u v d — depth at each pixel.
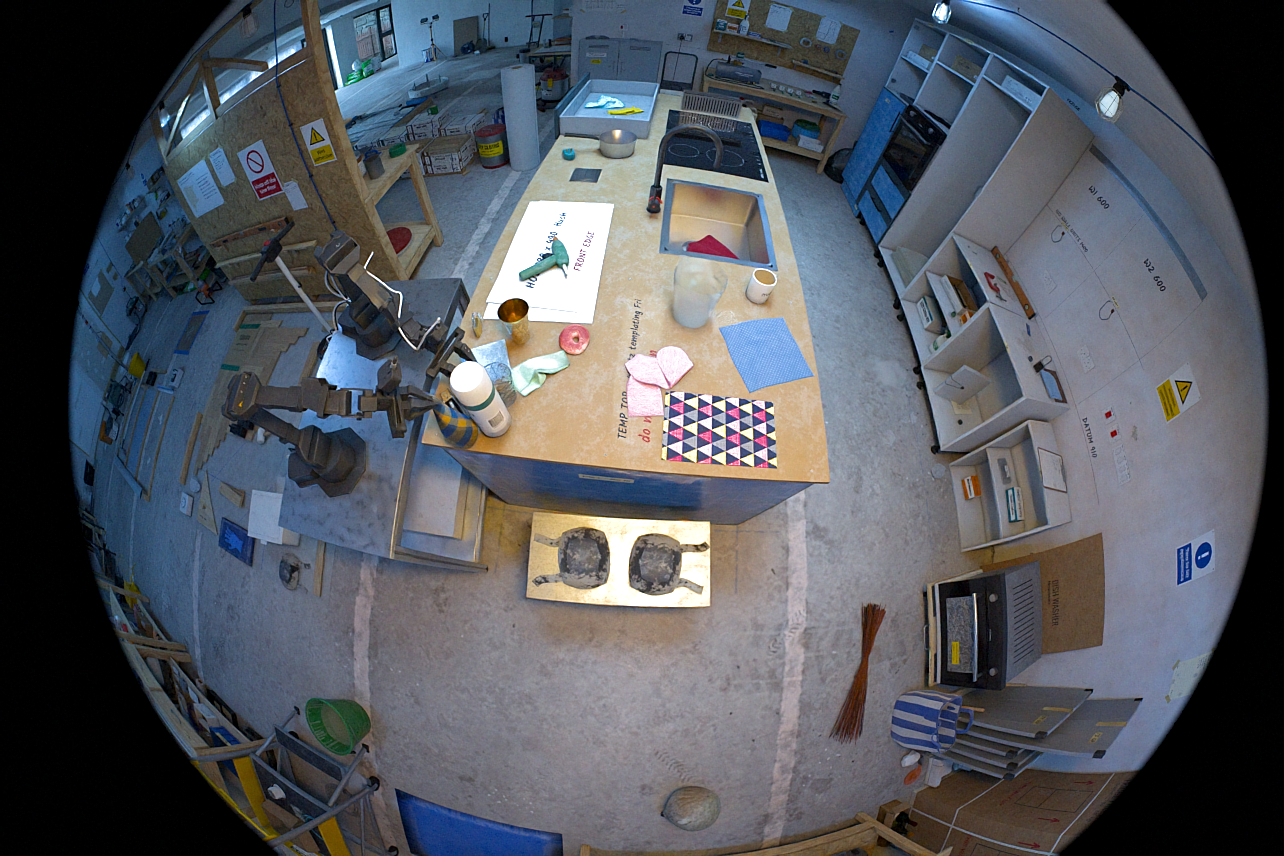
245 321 1.846
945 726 1.129
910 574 1.766
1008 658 1.004
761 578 1.698
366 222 1.490
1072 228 1.232
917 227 2.485
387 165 1.543
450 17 4.356
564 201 1.378
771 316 1.230
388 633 1.305
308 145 0.954
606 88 1.948
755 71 2.750
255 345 1.781
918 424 2.209
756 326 1.200
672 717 1.354
